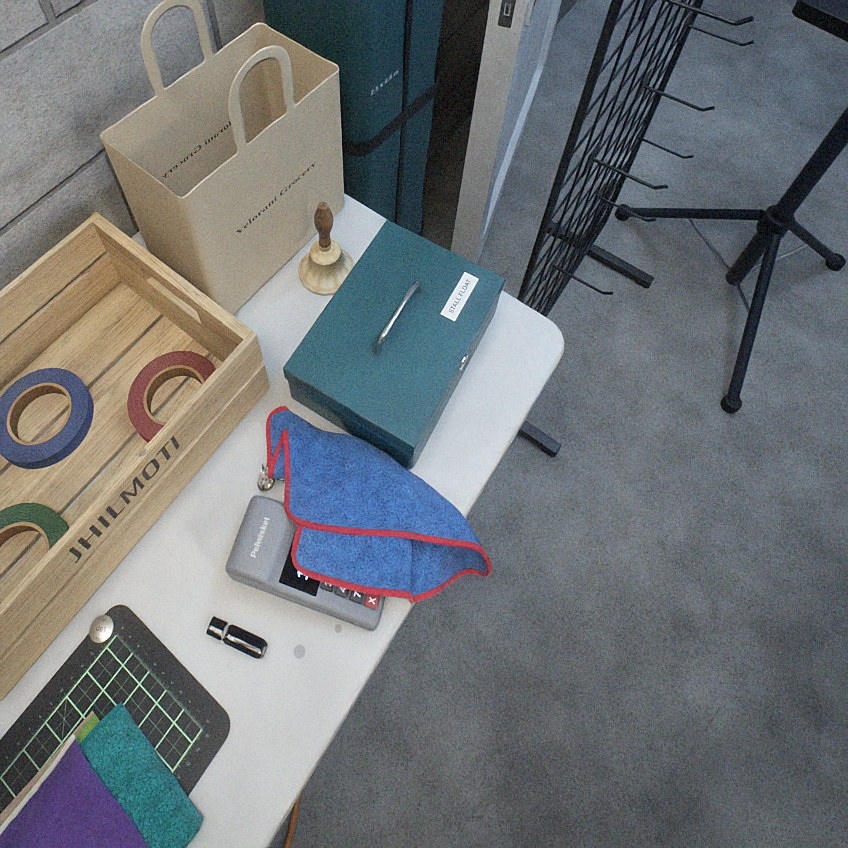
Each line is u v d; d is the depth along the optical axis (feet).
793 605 4.613
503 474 5.134
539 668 4.398
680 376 5.607
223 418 2.784
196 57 3.473
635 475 5.129
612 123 7.362
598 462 5.188
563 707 4.275
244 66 2.458
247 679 2.419
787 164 7.006
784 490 5.064
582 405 5.459
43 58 2.744
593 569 4.745
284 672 2.431
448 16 5.777
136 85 3.224
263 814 2.201
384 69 3.435
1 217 2.936
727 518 4.946
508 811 3.978
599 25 8.376
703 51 8.080
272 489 2.810
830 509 4.983
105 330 3.215
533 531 4.894
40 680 2.417
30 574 2.165
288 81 2.720
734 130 7.298
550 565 4.761
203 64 3.012
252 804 2.216
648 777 4.071
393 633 2.514
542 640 4.491
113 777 2.193
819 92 7.654
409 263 3.139
